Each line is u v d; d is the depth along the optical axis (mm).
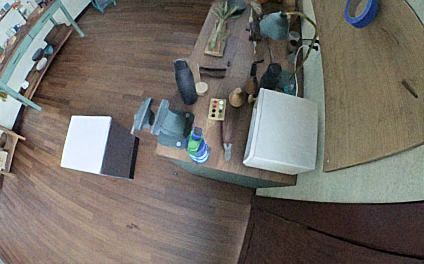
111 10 2493
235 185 1560
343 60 451
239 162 732
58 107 1879
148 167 1625
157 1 2477
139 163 1638
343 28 448
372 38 303
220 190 1548
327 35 573
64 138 1736
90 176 1596
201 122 791
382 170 264
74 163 1064
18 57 1275
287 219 683
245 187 1551
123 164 1389
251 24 954
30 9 1403
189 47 2081
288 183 697
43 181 1565
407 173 194
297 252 503
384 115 265
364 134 325
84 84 1970
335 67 502
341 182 401
